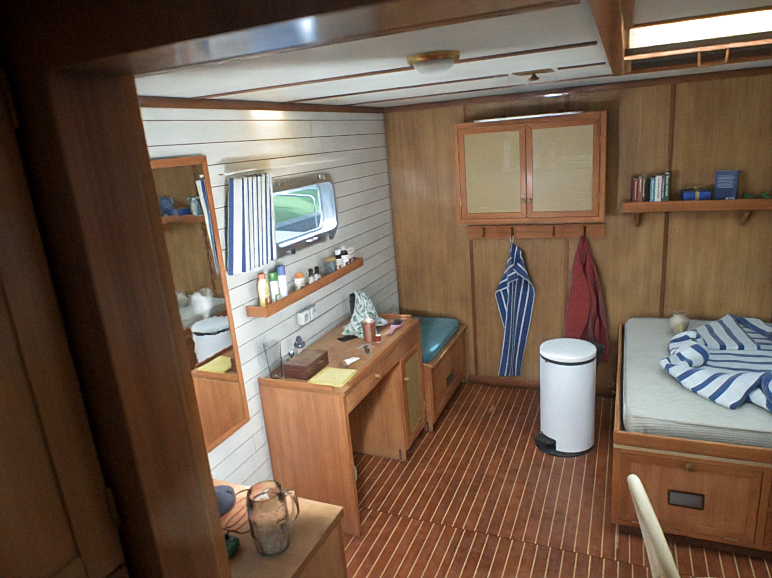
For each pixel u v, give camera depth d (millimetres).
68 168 604
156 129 1951
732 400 2279
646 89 3107
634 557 2312
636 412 2328
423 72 1527
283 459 2623
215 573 851
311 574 1260
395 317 3294
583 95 3242
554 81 2703
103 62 560
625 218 3343
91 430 720
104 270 651
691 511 2274
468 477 2953
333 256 3174
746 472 2139
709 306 3297
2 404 600
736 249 3156
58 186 614
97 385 688
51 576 657
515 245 3618
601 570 2259
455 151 3393
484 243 3735
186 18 488
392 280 3996
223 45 528
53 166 608
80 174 618
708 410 2276
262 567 1215
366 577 2329
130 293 687
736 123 2985
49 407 645
